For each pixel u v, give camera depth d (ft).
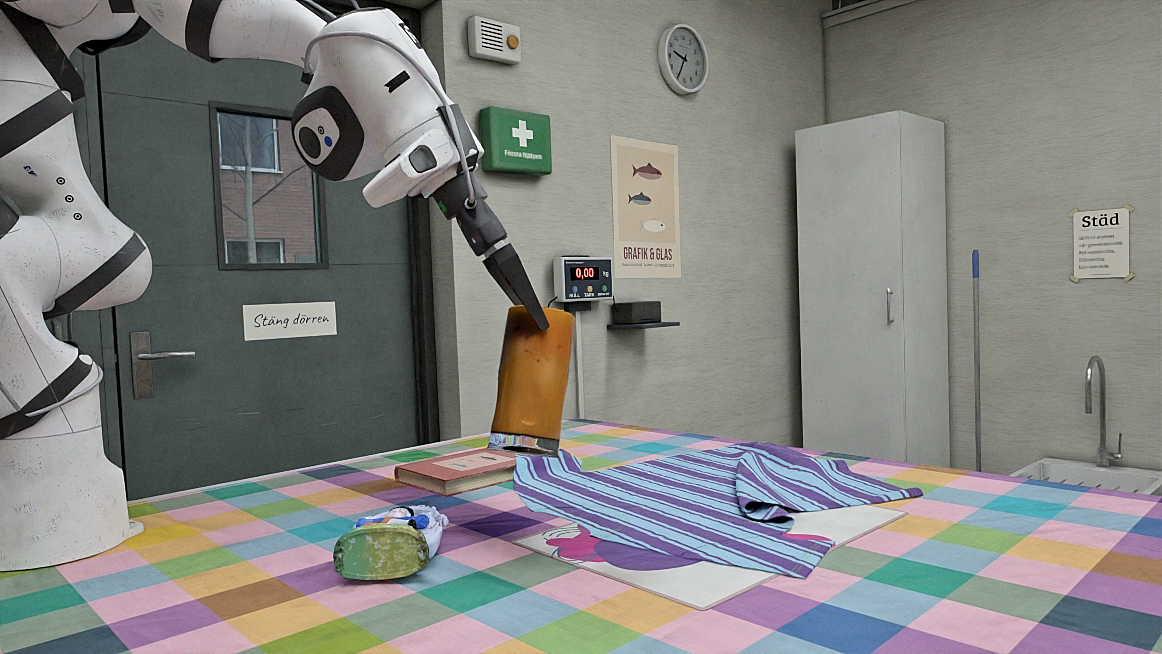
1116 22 11.025
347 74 2.419
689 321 11.779
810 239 12.910
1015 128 12.058
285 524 3.224
